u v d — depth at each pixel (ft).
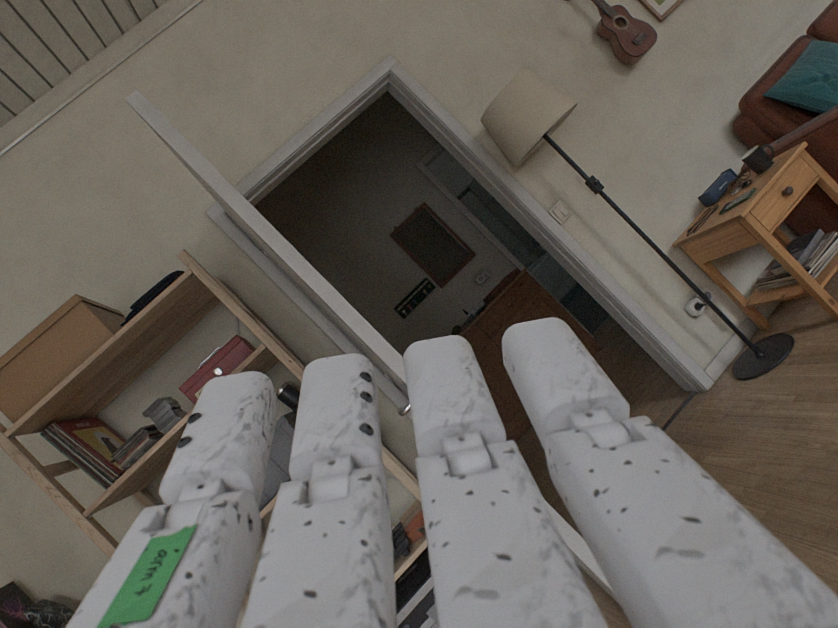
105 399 6.682
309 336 7.390
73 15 6.606
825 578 4.286
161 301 5.654
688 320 8.147
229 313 7.291
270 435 0.322
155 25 7.582
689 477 0.203
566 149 8.239
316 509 0.222
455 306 14.629
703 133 8.588
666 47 8.701
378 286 14.426
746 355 7.825
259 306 7.354
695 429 7.454
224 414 0.304
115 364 6.027
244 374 0.341
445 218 14.904
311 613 0.170
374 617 0.168
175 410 5.658
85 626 0.179
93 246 7.171
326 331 7.383
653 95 8.556
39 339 5.588
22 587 6.558
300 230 14.344
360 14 8.082
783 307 8.162
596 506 0.206
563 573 0.170
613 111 8.427
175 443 5.981
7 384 5.486
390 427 7.378
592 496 0.210
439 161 25.957
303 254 14.275
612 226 8.178
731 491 5.931
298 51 7.883
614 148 8.348
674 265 7.508
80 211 7.205
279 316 7.372
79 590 6.636
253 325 5.710
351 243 14.477
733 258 8.377
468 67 8.201
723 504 0.187
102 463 5.821
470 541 0.190
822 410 5.800
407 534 6.000
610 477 0.211
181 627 0.177
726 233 7.165
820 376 6.260
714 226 7.171
